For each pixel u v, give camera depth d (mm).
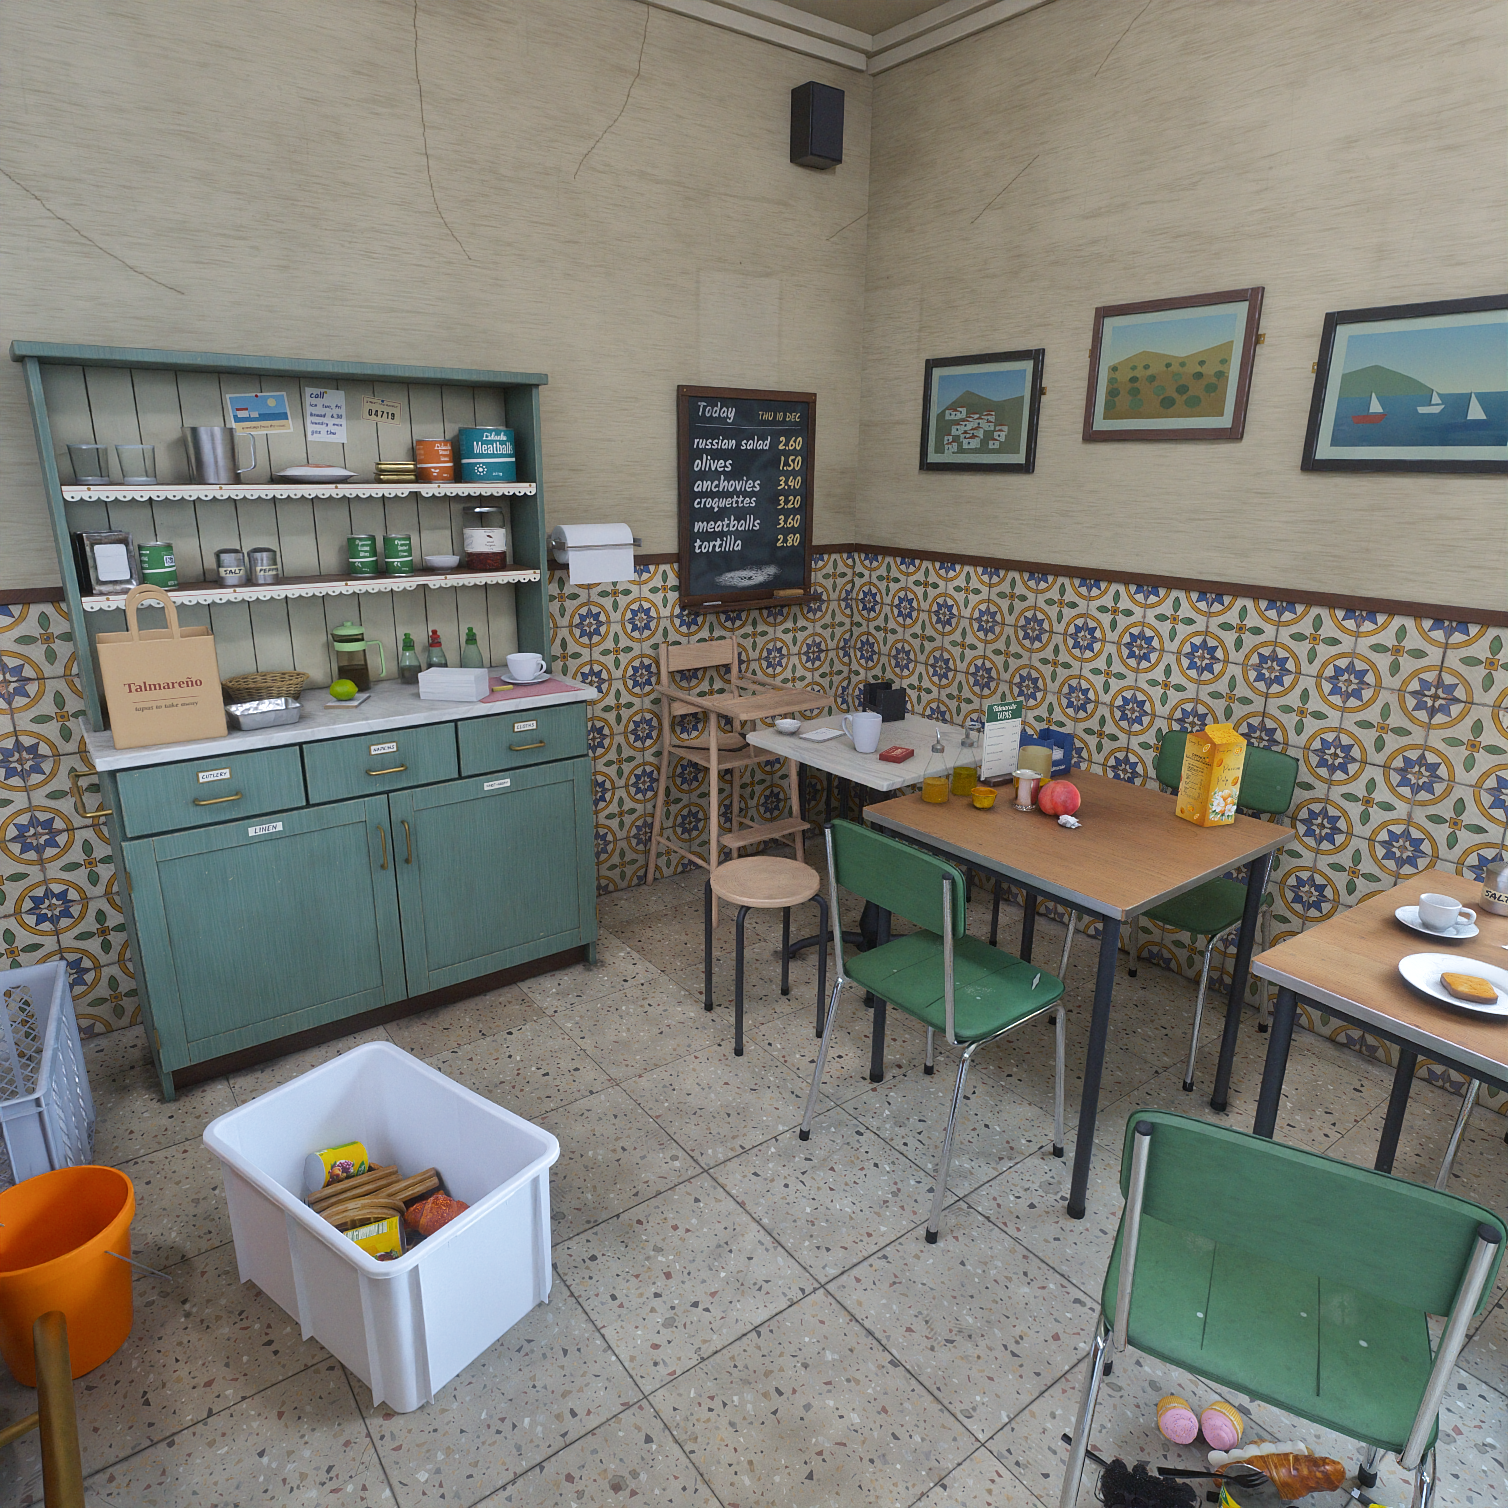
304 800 2454
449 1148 2036
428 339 2817
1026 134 3063
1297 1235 1121
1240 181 2588
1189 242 2719
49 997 2312
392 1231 1853
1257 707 2775
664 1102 2465
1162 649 2977
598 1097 2482
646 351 3230
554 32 2829
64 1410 1438
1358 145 2364
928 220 3417
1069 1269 1969
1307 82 2428
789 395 3569
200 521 2561
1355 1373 1238
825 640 3996
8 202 2214
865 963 2241
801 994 2970
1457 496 2318
